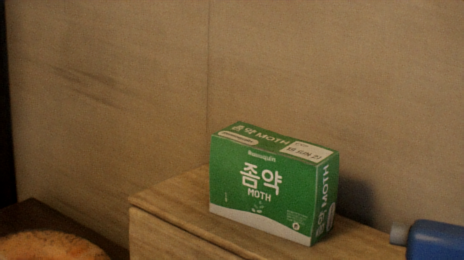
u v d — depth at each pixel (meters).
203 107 0.811
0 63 1.015
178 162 0.857
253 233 0.671
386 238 0.668
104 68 0.899
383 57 0.660
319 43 0.699
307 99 0.723
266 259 0.634
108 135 0.924
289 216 0.656
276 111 0.750
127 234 0.948
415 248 0.549
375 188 0.698
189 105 0.824
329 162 0.644
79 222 1.009
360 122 0.691
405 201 0.680
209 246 0.662
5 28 1.013
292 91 0.732
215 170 0.686
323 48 0.697
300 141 0.670
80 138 0.962
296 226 0.655
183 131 0.839
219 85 0.789
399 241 0.559
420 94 0.645
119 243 0.963
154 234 0.702
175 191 0.737
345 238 0.667
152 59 0.843
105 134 0.927
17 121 1.047
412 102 0.652
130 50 0.863
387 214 0.696
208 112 0.809
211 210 0.701
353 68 0.682
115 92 0.897
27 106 1.022
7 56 1.025
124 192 0.931
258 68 0.751
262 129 0.692
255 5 0.735
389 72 0.660
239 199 0.680
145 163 0.893
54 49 0.953
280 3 0.716
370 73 0.672
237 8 0.750
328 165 0.643
